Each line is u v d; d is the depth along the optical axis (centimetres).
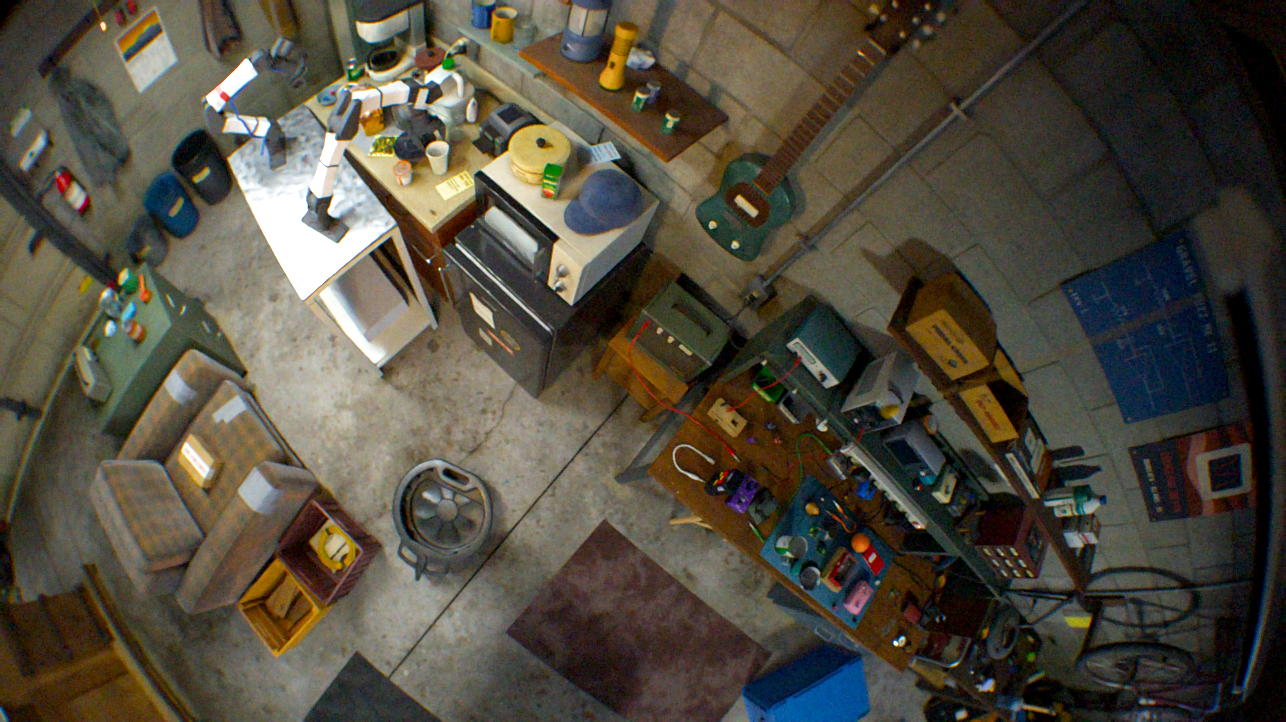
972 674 162.7
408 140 129.4
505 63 136.5
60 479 97.3
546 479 210.4
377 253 195.6
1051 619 166.4
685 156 127.2
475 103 139.2
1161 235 50.0
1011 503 138.0
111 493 74.2
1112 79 39.7
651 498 223.2
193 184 153.4
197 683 116.5
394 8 111.8
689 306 162.8
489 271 141.5
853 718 190.3
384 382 197.0
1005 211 76.5
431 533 187.5
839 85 75.7
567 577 201.2
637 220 130.7
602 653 195.8
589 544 208.3
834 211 109.6
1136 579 104.9
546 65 94.1
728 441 159.8
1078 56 42.1
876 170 92.4
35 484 80.4
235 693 125.9
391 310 182.6
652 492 224.1
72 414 111.8
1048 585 151.6
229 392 135.3
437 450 197.9
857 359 141.3
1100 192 56.5
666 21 92.5
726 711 203.9
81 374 72.1
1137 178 47.8
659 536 219.5
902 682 238.0
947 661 164.1
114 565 109.6
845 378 137.3
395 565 178.1
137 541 76.8
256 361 175.5
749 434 162.9
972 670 163.2
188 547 101.4
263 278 184.8
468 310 171.7
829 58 78.0
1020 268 82.8
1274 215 21.9
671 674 202.1
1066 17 37.2
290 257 110.9
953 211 86.6
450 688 169.8
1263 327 12.9
